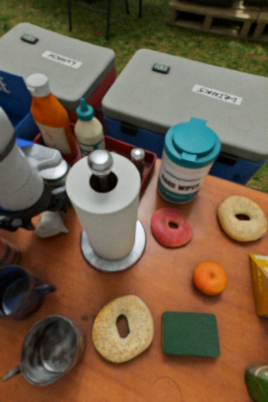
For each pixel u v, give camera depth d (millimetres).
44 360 416
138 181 322
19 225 461
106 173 283
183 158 425
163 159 487
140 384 406
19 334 438
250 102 824
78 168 330
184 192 522
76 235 531
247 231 508
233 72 905
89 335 438
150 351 428
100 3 2581
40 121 531
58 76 918
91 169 278
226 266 505
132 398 398
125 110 794
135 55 947
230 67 2099
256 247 527
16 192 314
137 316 423
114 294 473
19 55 975
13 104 657
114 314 428
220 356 428
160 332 443
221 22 2446
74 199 306
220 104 816
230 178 856
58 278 486
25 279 480
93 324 447
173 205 574
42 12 2446
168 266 502
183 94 839
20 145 346
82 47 1018
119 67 2069
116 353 396
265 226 519
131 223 371
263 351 434
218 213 550
